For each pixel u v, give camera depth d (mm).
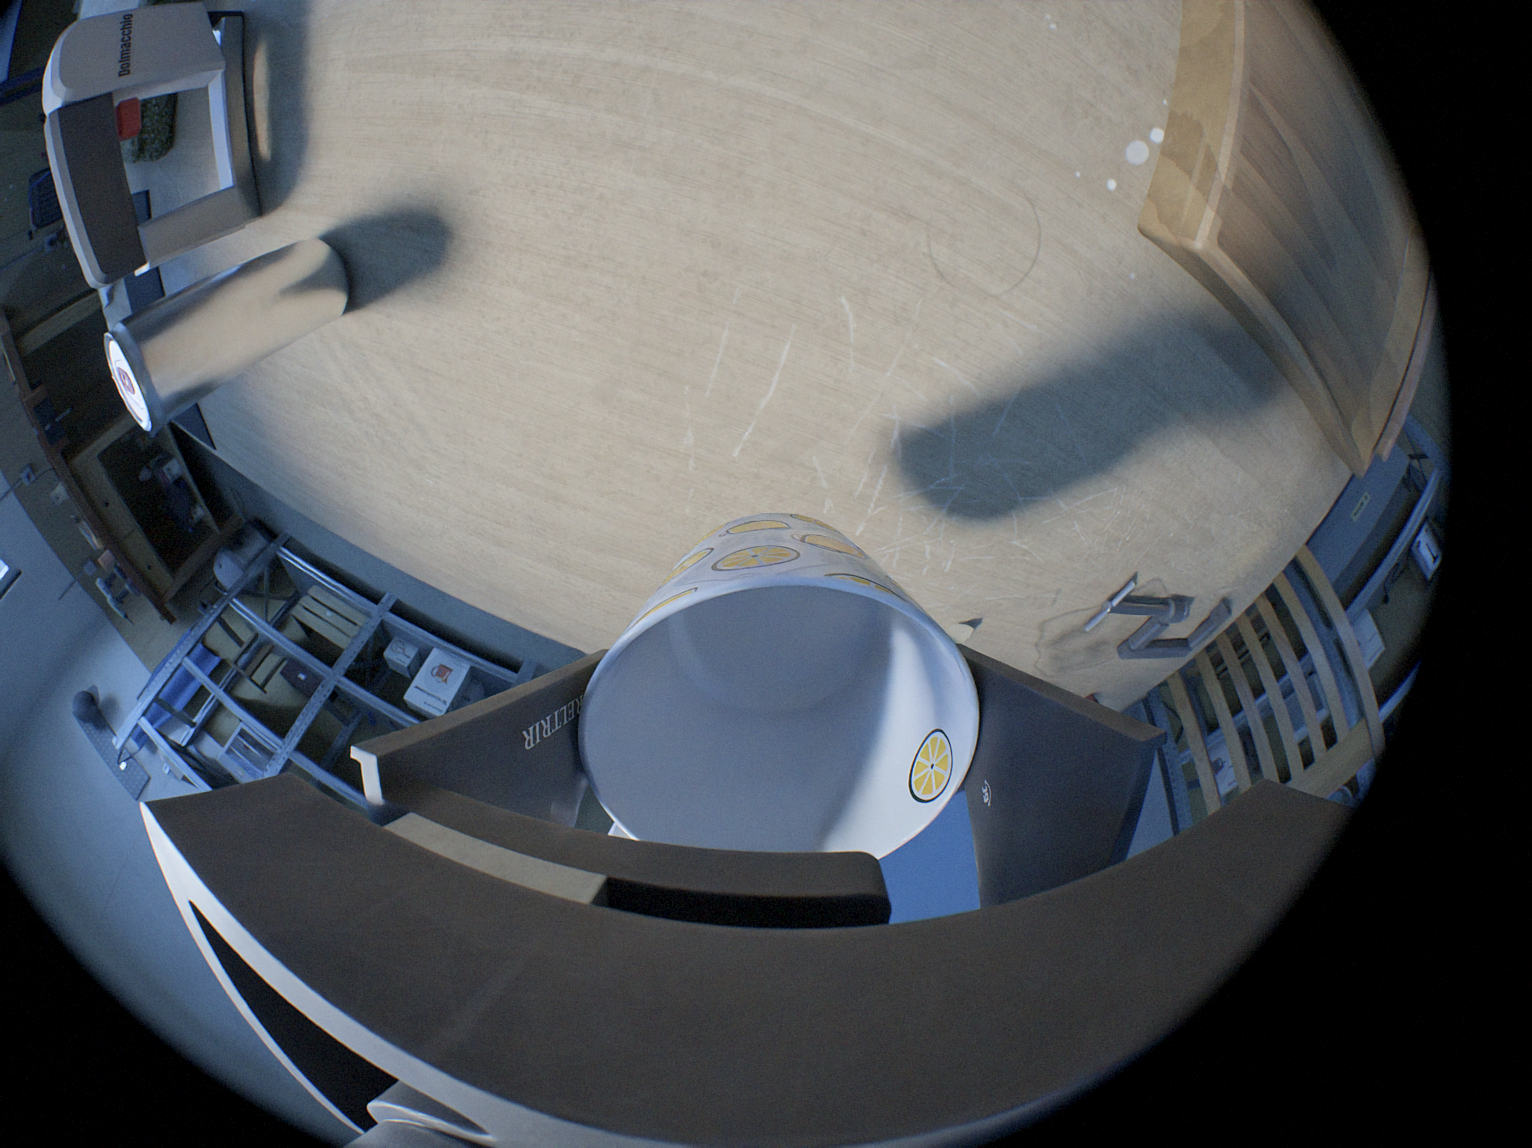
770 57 134
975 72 114
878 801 81
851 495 238
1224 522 170
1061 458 192
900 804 75
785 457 235
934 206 150
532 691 70
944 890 1099
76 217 83
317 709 1406
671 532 285
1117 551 211
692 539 284
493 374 248
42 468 914
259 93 164
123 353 102
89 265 102
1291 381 98
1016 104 115
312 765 1217
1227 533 172
